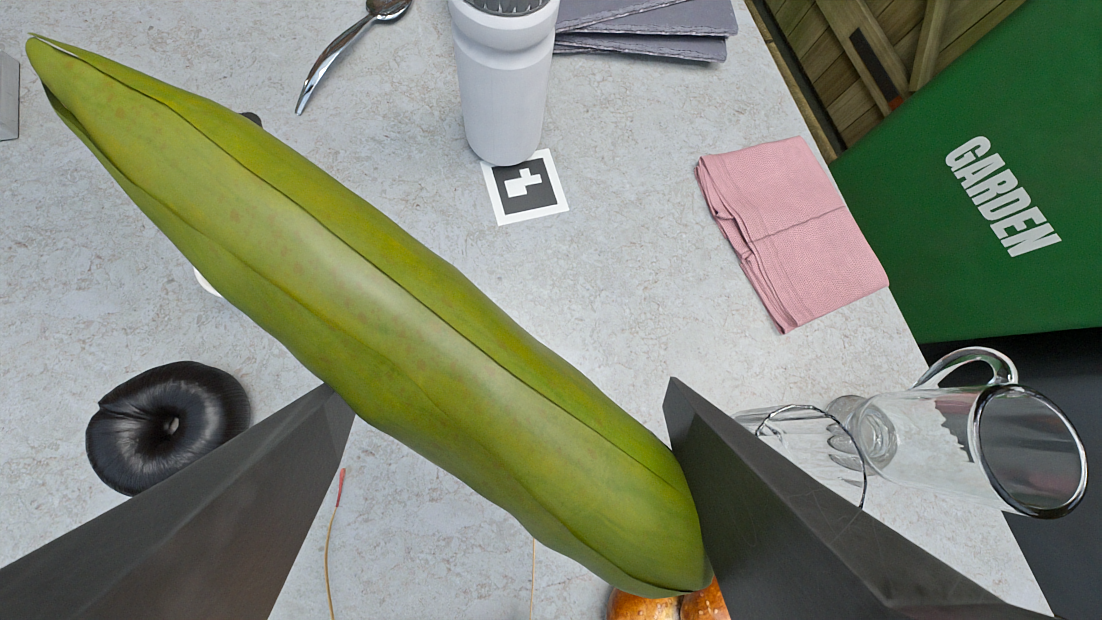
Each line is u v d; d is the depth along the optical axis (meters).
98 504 0.287
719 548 0.079
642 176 0.412
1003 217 0.572
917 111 0.636
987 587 0.344
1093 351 0.640
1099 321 0.516
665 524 0.080
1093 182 0.482
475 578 0.302
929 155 0.638
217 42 0.396
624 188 0.406
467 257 0.367
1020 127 0.529
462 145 0.397
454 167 0.390
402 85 0.408
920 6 1.022
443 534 0.307
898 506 0.353
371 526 0.303
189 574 0.053
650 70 0.450
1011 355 0.786
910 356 0.394
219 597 0.059
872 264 0.400
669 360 0.364
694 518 0.085
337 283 0.068
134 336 0.318
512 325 0.082
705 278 0.390
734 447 0.075
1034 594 0.347
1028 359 0.720
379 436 0.320
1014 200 0.556
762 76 0.468
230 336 0.326
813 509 0.061
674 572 0.081
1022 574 0.350
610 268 0.381
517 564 0.307
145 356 0.315
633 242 0.391
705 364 0.367
